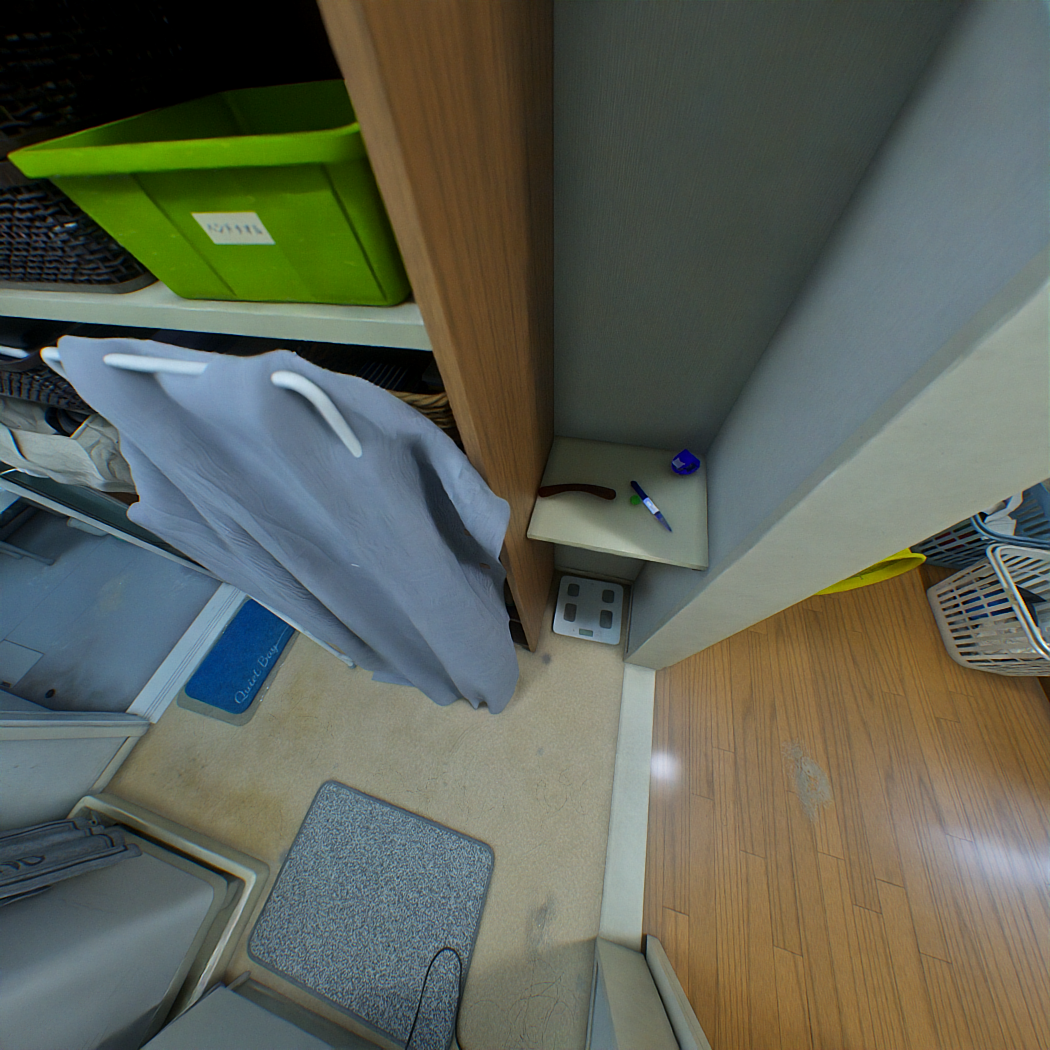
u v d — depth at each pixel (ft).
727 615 2.273
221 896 3.277
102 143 0.930
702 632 2.683
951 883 3.194
